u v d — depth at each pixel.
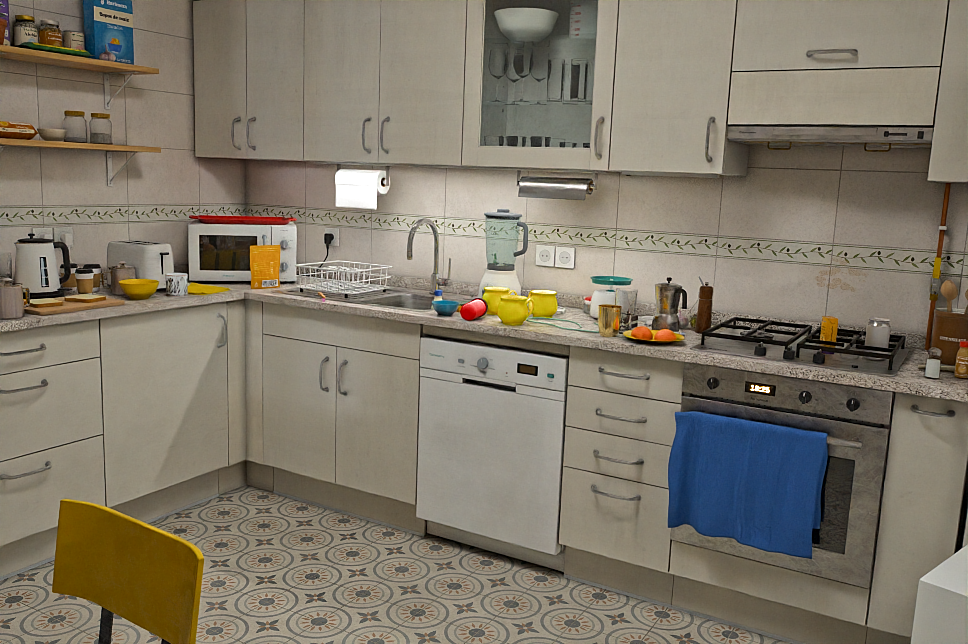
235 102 3.900
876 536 2.528
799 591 2.642
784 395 2.570
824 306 3.050
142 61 3.779
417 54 3.383
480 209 3.706
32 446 2.918
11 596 2.841
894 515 2.478
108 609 1.497
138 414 3.276
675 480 2.690
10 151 3.323
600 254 3.453
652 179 3.307
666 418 2.789
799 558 2.608
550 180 3.334
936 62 2.499
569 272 3.532
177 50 3.930
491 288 3.329
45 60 3.262
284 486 3.790
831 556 2.559
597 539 2.971
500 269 3.410
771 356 2.646
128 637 2.624
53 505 3.012
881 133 2.612
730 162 2.917
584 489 2.972
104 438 3.159
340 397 3.478
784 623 2.744
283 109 3.763
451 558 3.249
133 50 3.608
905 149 2.860
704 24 2.816
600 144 3.048
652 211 3.323
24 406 2.876
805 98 2.691
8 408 2.829
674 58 2.879
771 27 2.714
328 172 4.100
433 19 3.327
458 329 3.163
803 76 2.686
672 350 2.712
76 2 3.483
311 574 3.077
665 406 2.786
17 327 2.781
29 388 2.834
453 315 3.220
